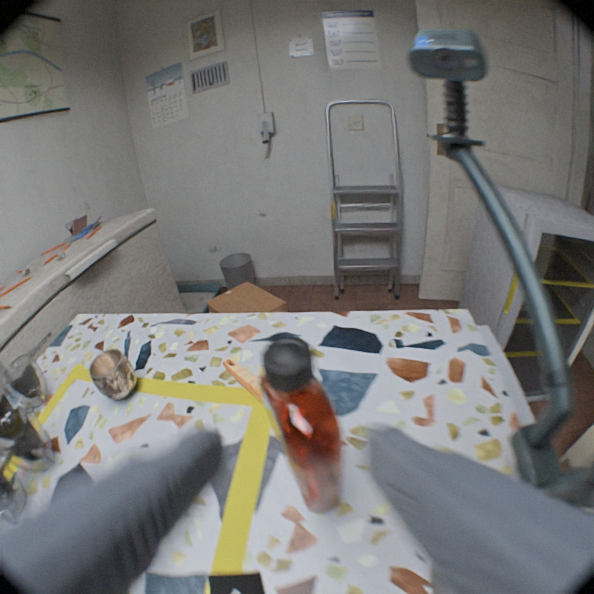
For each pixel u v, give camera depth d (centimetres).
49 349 53.4
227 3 96.1
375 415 34.7
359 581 17.3
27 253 89.0
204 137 153.1
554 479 14.2
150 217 107.1
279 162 158.7
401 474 5.1
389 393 37.3
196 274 215.4
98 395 40.8
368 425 33.6
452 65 19.2
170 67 123.7
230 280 181.4
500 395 32.7
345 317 53.0
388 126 136.0
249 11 100.0
